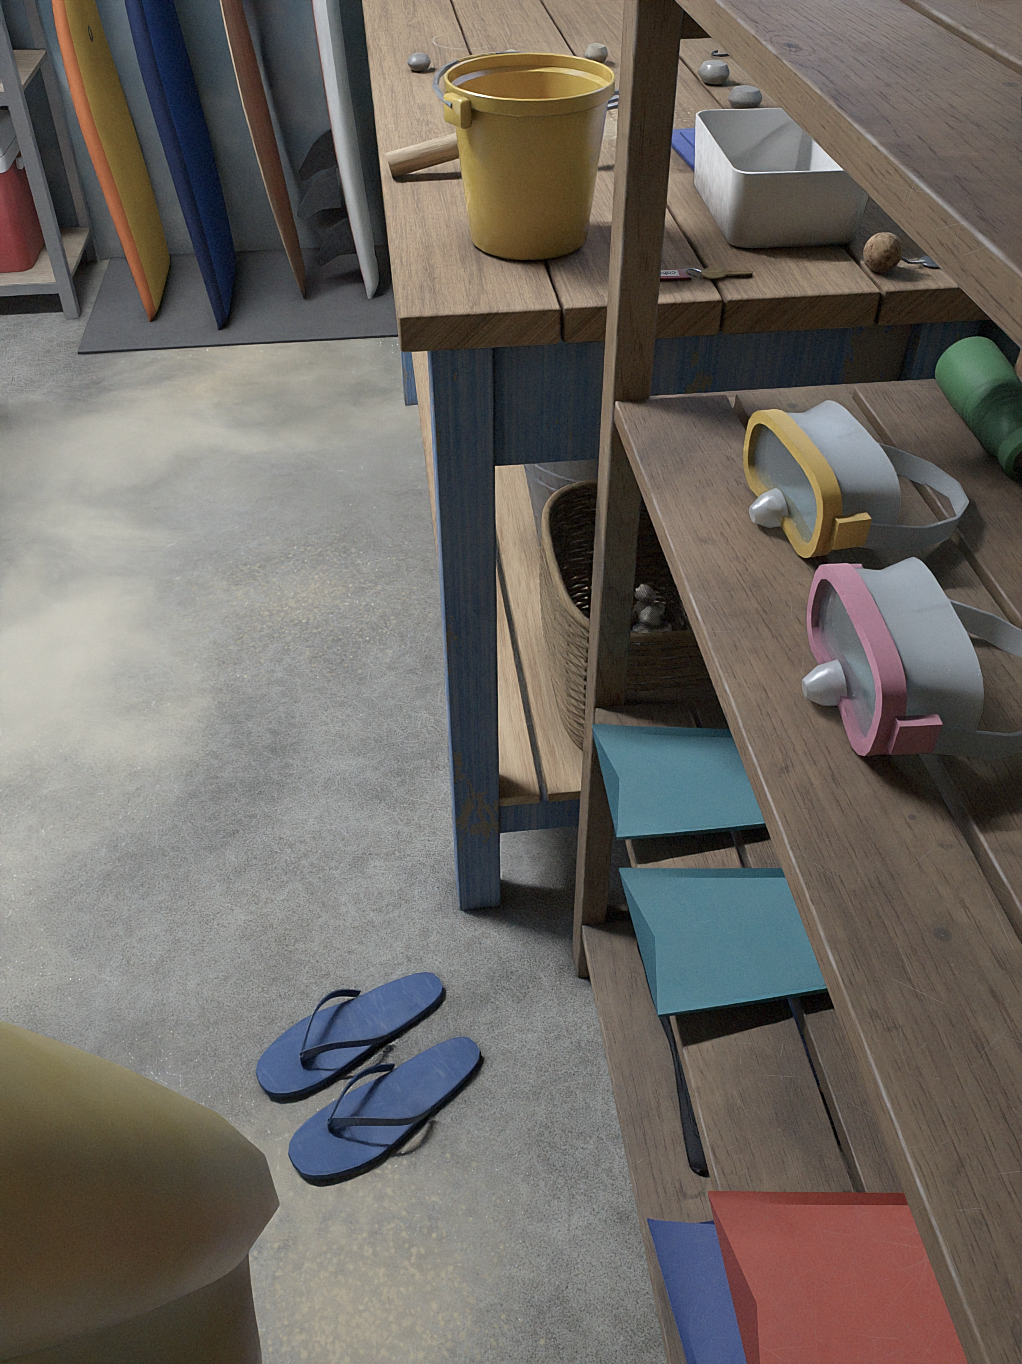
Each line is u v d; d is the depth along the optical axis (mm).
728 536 842
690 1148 1257
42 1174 96
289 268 3337
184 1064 1472
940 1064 529
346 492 2467
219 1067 1469
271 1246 1305
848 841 627
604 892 1449
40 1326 101
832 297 1065
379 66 1639
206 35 3059
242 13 2904
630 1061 1343
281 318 3088
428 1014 1526
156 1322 291
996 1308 451
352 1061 1464
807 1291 780
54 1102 108
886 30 575
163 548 2315
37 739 1910
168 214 3346
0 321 3095
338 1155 1366
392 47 1717
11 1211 89
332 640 2100
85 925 1632
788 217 1117
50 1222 94
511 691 1673
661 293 1062
